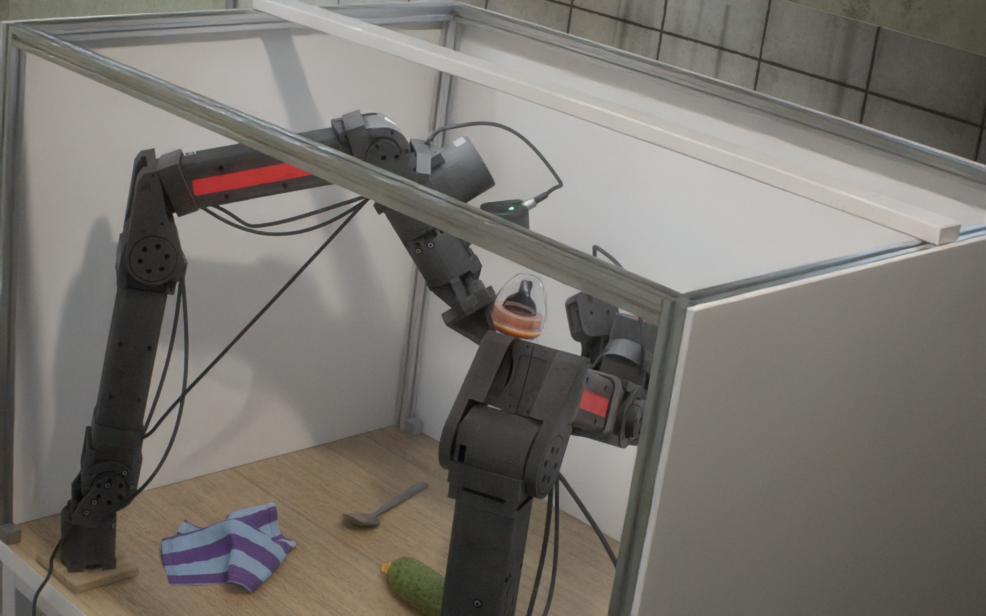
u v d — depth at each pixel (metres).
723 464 1.130
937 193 1.611
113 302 1.836
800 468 1.211
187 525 1.852
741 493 1.161
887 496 1.337
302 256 2.019
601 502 2.014
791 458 1.196
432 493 2.064
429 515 2.006
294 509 1.973
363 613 1.767
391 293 2.154
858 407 1.245
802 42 2.469
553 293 2.015
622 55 1.850
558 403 1.274
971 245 1.294
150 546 1.839
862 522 1.320
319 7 1.894
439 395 2.196
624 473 1.979
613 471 1.992
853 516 1.304
